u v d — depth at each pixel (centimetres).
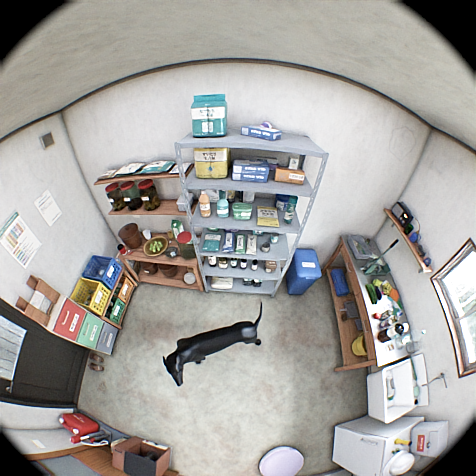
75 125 94.2
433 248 85.0
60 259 120.8
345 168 121.1
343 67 47.6
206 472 69.5
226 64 72.7
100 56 26.2
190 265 171.5
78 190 137.0
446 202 67.6
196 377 147.2
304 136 107.7
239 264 192.8
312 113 93.2
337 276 196.7
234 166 99.8
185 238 159.0
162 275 225.0
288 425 108.7
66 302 97.5
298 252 193.7
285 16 17.3
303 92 82.5
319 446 84.3
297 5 11.1
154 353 160.9
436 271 79.6
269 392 136.6
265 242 159.1
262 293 208.6
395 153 96.5
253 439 100.1
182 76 78.9
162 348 166.0
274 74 75.8
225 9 16.1
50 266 107.2
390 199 132.4
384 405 62.0
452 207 61.7
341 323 164.4
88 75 39.1
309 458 75.4
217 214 137.4
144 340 169.8
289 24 21.4
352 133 96.9
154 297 209.3
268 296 215.1
